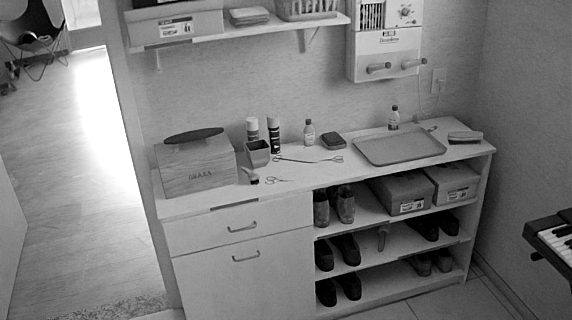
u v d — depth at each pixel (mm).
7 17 5548
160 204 1799
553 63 1835
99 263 2764
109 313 2452
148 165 1995
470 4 2082
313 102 2108
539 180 2083
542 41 1858
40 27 5511
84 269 2723
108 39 1659
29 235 2984
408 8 1889
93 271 2709
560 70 1809
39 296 2545
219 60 1863
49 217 3138
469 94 2363
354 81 2002
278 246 1983
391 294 2427
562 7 1709
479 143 2141
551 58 1837
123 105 1816
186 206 1786
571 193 1913
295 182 1900
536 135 2035
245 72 1927
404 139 2164
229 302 2063
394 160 2018
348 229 2102
